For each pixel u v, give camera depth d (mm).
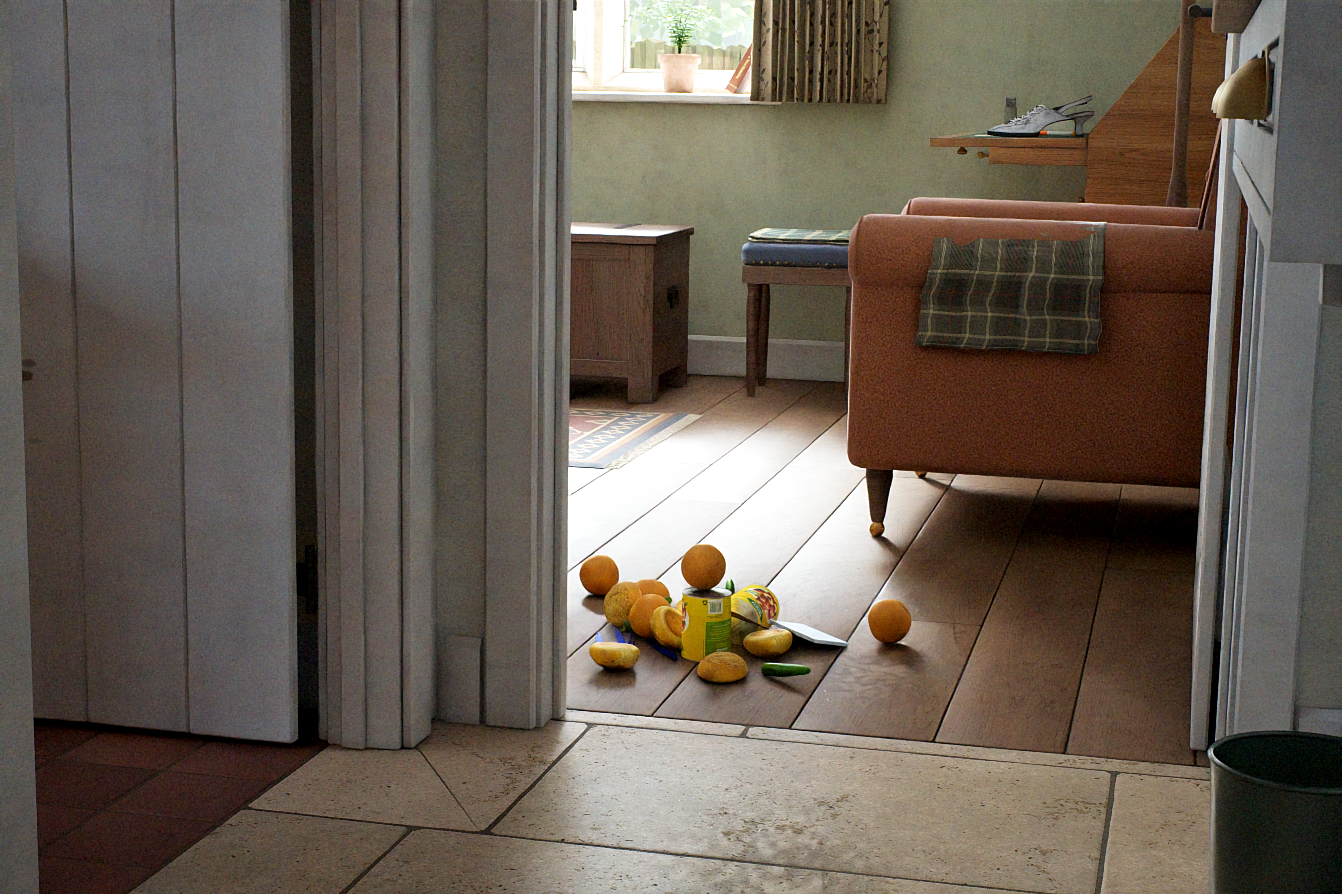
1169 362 3904
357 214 2650
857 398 4059
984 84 6125
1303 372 2541
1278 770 2012
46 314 2744
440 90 2767
